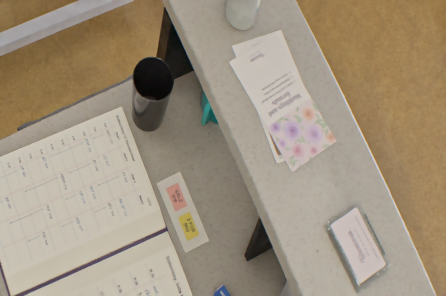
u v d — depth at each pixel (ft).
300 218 4.780
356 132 4.970
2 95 9.081
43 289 5.309
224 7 5.250
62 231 5.417
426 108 9.104
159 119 5.606
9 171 5.552
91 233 5.415
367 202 4.817
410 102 9.125
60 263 5.359
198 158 5.646
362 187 4.848
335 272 4.671
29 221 5.438
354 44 9.364
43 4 9.470
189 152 5.660
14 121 8.980
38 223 5.434
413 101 9.130
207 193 5.562
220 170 5.618
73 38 9.325
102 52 9.270
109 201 5.488
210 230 5.476
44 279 5.332
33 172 5.551
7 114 9.006
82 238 5.403
